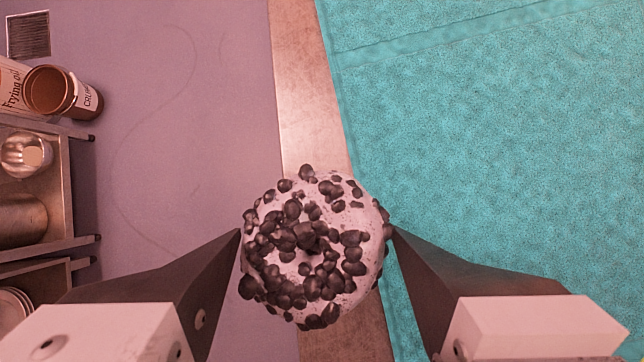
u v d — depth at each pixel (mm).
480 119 203
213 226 1151
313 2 221
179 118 1181
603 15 198
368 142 209
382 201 207
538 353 64
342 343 210
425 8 209
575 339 61
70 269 1036
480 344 62
